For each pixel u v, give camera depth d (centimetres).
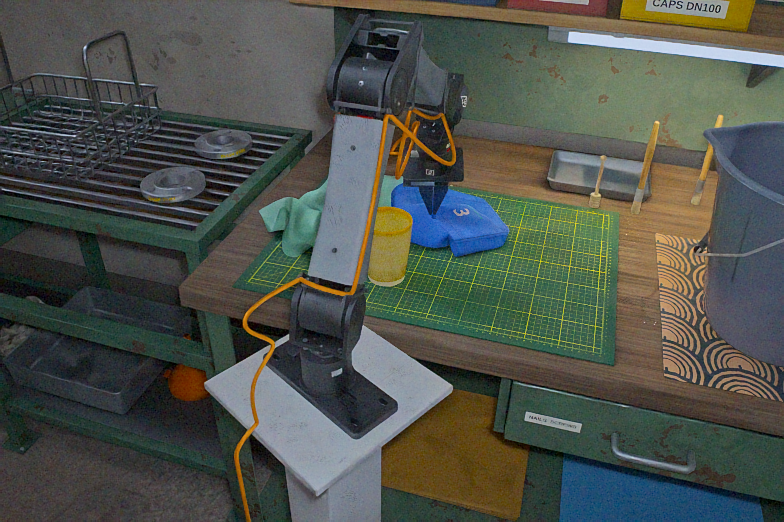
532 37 135.6
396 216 105.9
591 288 106.3
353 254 75.4
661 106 135.1
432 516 144.5
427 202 116.9
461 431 164.0
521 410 100.4
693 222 124.7
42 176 137.6
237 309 104.3
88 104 170.2
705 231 122.0
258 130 157.7
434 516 144.5
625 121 139.1
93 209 126.4
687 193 134.4
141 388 175.4
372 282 106.9
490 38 138.4
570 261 112.8
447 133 93.0
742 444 91.1
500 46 138.6
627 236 120.2
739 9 100.1
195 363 136.3
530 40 136.1
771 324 86.0
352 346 78.5
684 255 114.9
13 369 174.4
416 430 164.2
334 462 74.1
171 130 156.6
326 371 78.7
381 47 76.4
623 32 106.6
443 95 95.8
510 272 109.9
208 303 105.6
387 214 106.1
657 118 136.7
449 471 153.9
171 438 164.3
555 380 92.4
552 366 91.6
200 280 107.6
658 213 127.4
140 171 139.2
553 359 92.7
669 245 117.6
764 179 99.0
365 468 90.4
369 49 78.3
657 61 130.6
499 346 95.0
